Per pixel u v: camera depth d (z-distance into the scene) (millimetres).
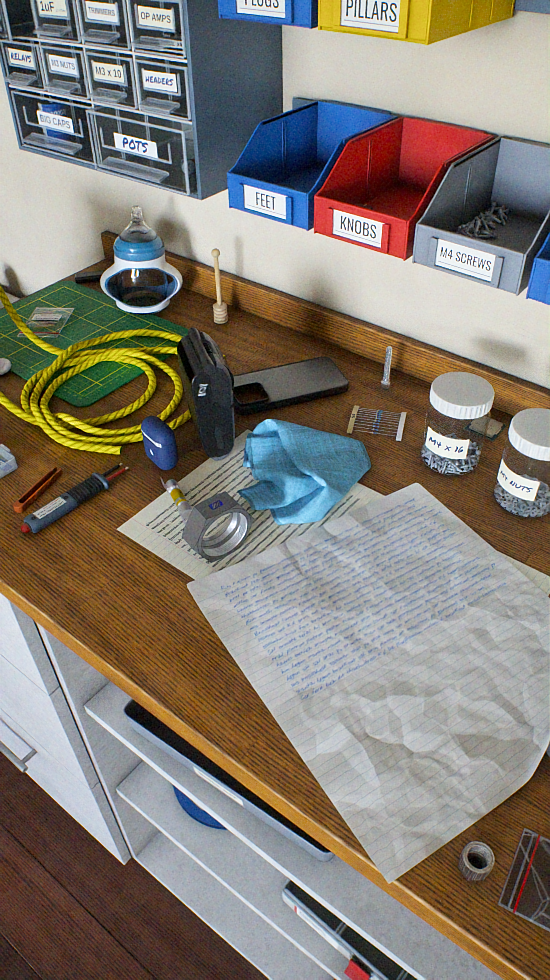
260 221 970
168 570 694
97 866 1338
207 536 726
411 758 549
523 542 715
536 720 568
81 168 1141
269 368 932
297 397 885
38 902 1289
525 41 645
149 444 784
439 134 733
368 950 905
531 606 654
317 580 681
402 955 698
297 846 779
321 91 805
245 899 957
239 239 1013
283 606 659
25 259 1396
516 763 542
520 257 589
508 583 675
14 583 684
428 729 566
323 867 763
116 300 1039
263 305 1033
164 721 601
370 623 643
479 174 691
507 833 506
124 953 1227
